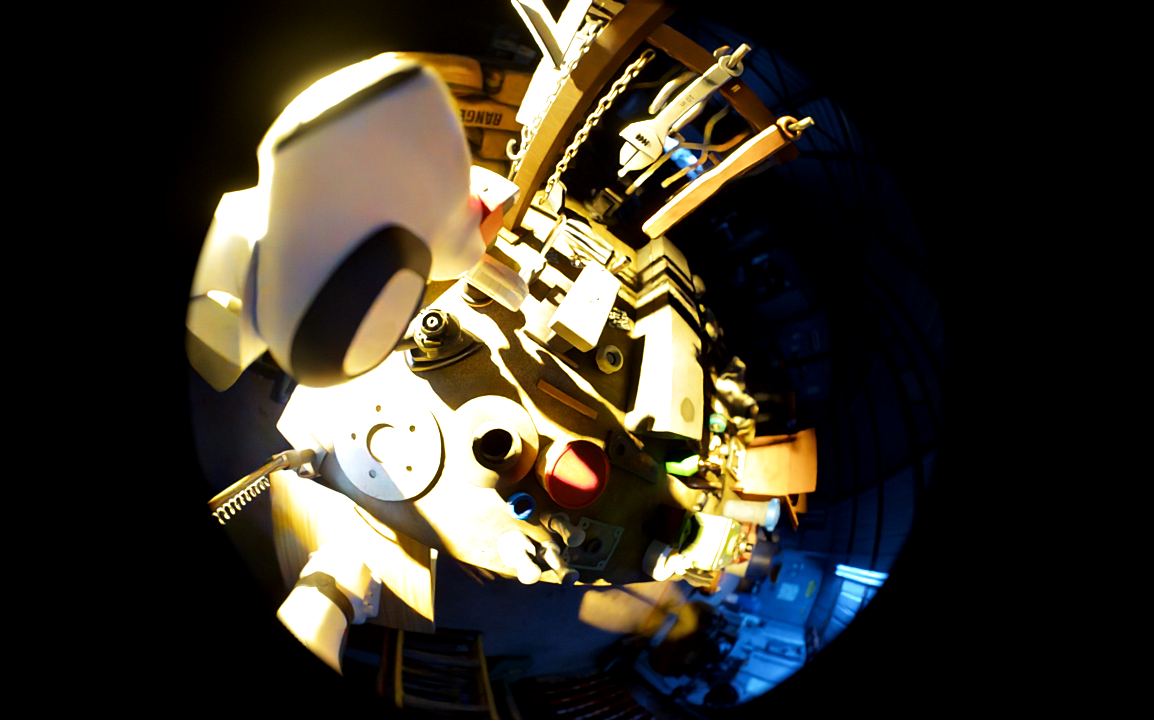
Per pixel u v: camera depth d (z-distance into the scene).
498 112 0.361
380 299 0.068
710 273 4.026
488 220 0.135
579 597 0.955
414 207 0.061
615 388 0.485
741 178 5.232
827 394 3.333
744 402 0.824
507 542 0.261
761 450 0.780
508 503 0.298
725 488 0.717
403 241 0.065
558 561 0.262
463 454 0.251
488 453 0.280
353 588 0.106
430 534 0.227
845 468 1.891
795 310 3.021
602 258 0.574
